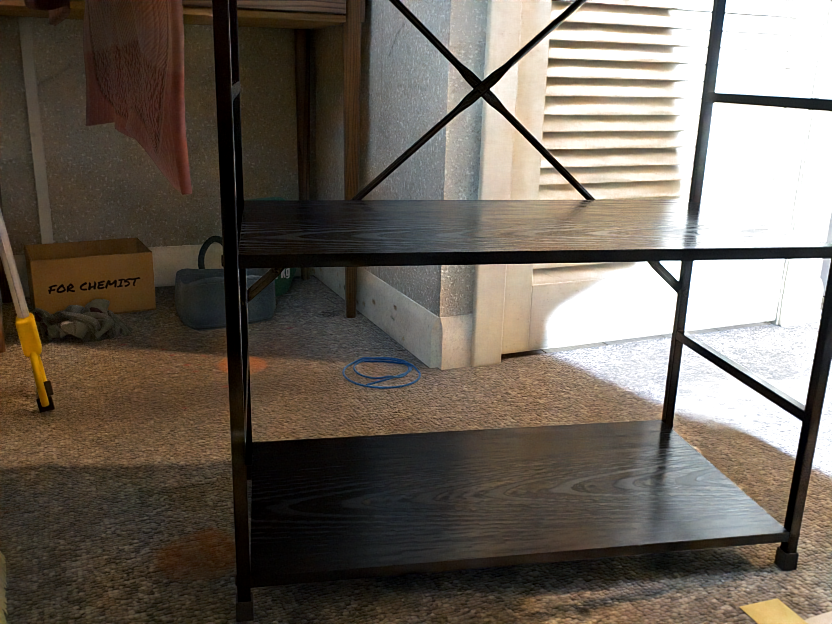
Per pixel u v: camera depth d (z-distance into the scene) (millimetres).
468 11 1320
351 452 1038
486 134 1365
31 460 1098
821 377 830
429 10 1379
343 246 732
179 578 854
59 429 1192
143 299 1766
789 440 1219
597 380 1439
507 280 1482
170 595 826
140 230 1933
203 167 1951
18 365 1438
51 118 1792
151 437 1174
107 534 930
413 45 1451
